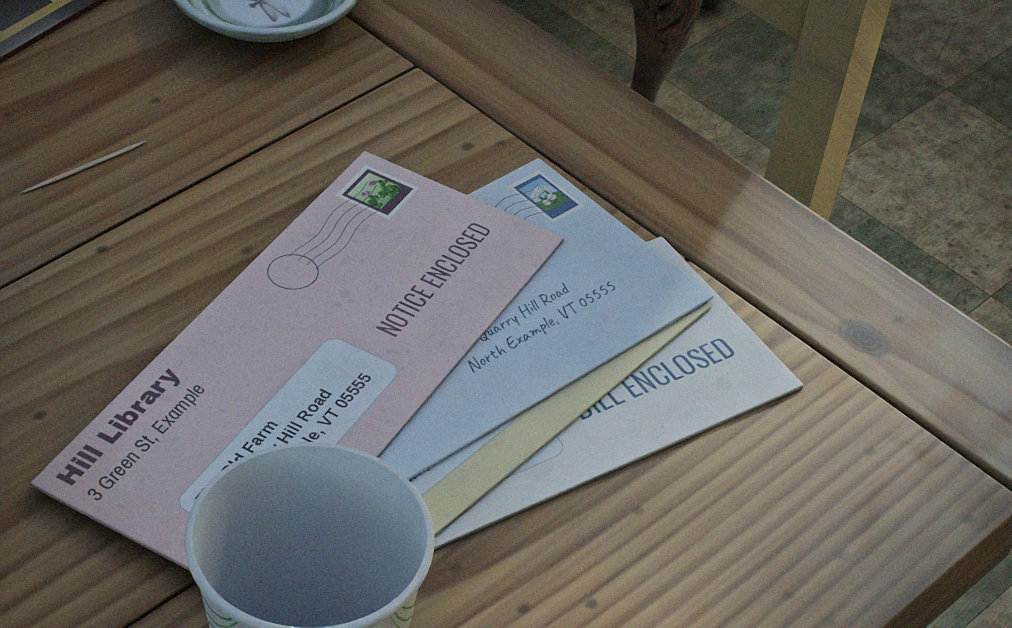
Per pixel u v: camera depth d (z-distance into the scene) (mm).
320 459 704
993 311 2025
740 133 2196
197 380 856
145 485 815
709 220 959
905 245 2086
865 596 808
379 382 862
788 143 1246
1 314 890
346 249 917
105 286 906
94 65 1014
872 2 1172
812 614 801
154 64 1017
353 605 742
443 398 861
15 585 788
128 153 969
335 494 713
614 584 806
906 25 2351
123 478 817
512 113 1006
